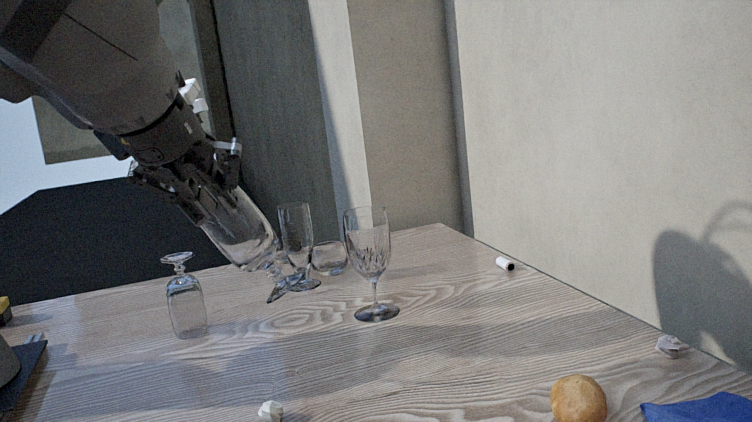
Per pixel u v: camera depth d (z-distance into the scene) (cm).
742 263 92.4
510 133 155.6
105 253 499.9
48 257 508.3
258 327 121.7
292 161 332.4
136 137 55.6
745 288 92.5
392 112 181.5
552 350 98.3
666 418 75.4
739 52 86.4
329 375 98.7
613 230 122.2
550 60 133.2
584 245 132.8
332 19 191.3
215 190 66.3
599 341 99.4
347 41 178.5
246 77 506.7
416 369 97.3
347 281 142.6
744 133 88.1
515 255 164.5
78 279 432.9
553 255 145.8
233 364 106.7
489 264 143.0
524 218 156.2
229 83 732.7
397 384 93.4
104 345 121.4
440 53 183.1
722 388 81.2
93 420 92.4
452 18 177.0
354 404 89.1
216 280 155.2
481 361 97.4
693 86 96.0
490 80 161.1
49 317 141.3
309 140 269.4
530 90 143.1
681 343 95.2
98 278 429.9
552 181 140.6
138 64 46.4
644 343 96.8
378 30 176.2
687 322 106.2
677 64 98.5
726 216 94.0
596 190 125.3
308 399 92.0
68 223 649.6
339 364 102.0
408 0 177.4
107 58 43.5
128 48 44.3
